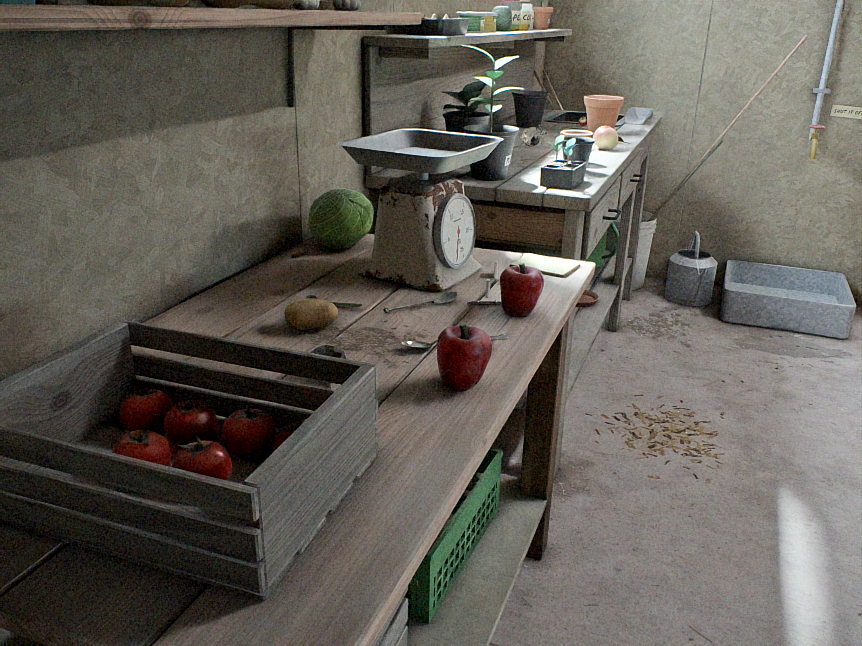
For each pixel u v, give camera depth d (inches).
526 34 107.73
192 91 54.57
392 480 35.54
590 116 113.17
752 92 139.27
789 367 119.06
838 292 142.90
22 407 33.74
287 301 56.99
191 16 38.32
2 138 40.86
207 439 36.79
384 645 49.66
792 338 129.91
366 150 56.29
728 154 144.51
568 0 145.31
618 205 100.84
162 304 55.15
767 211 145.55
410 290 59.87
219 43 56.54
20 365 44.28
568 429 99.86
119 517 28.88
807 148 139.20
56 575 29.22
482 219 84.91
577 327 110.00
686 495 86.61
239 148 60.92
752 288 148.54
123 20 34.18
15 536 31.26
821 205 141.71
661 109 146.08
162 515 28.00
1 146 40.88
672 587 72.60
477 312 55.69
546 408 69.22
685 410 105.34
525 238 83.82
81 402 37.16
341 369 36.03
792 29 133.45
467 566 63.89
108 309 50.18
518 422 101.30
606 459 93.30
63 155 44.80
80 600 28.02
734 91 140.31
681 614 69.34
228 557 27.71
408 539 31.60
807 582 73.63
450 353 42.43
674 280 143.63
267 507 27.17
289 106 66.46
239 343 37.60
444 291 59.81
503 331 52.47
